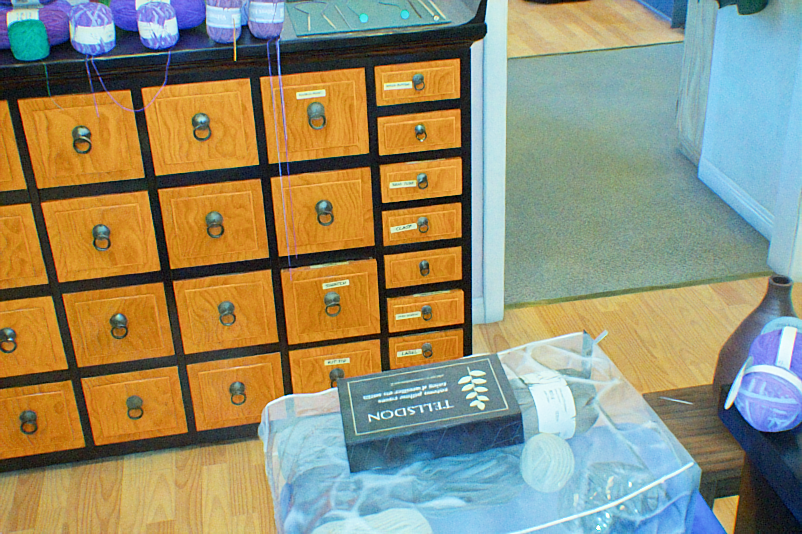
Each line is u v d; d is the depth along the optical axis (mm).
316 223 2374
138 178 2256
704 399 1726
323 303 2455
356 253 2440
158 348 2456
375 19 2252
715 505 2383
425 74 2259
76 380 2461
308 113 2246
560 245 3545
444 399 1398
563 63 5316
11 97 2126
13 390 2441
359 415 1388
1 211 2231
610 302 3198
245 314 2452
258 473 2544
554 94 4904
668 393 1745
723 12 3670
